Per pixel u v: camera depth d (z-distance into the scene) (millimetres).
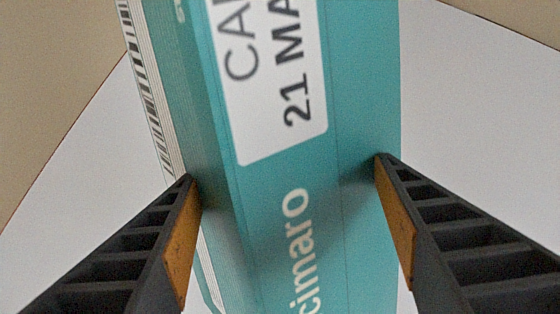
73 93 366
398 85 142
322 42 117
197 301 324
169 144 158
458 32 439
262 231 130
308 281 150
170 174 174
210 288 195
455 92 407
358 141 141
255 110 113
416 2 454
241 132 113
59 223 345
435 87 409
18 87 300
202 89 106
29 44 293
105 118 386
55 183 359
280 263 139
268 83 113
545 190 368
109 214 349
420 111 397
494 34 440
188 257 127
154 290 99
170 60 119
